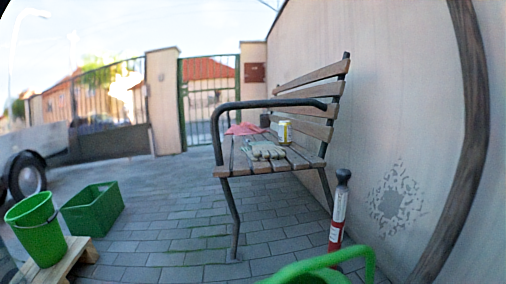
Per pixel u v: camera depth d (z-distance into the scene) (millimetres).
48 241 290
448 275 353
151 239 778
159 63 2054
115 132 2044
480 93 209
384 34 498
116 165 2035
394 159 570
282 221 1023
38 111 1313
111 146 2073
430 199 437
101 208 731
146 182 1495
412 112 471
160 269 608
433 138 414
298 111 920
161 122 2337
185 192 1337
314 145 1215
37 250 227
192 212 1072
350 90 759
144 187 1385
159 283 539
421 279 313
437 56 344
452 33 278
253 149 724
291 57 1462
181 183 1503
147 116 2161
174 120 2397
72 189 1181
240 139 1071
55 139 1140
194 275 617
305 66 1200
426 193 451
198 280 596
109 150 2074
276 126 2273
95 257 526
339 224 560
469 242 308
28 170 644
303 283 432
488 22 178
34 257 209
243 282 616
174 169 1869
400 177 550
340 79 623
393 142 566
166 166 1975
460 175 264
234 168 568
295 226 978
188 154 2515
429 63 374
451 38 286
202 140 3613
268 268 694
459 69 296
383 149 618
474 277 274
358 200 795
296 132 1547
